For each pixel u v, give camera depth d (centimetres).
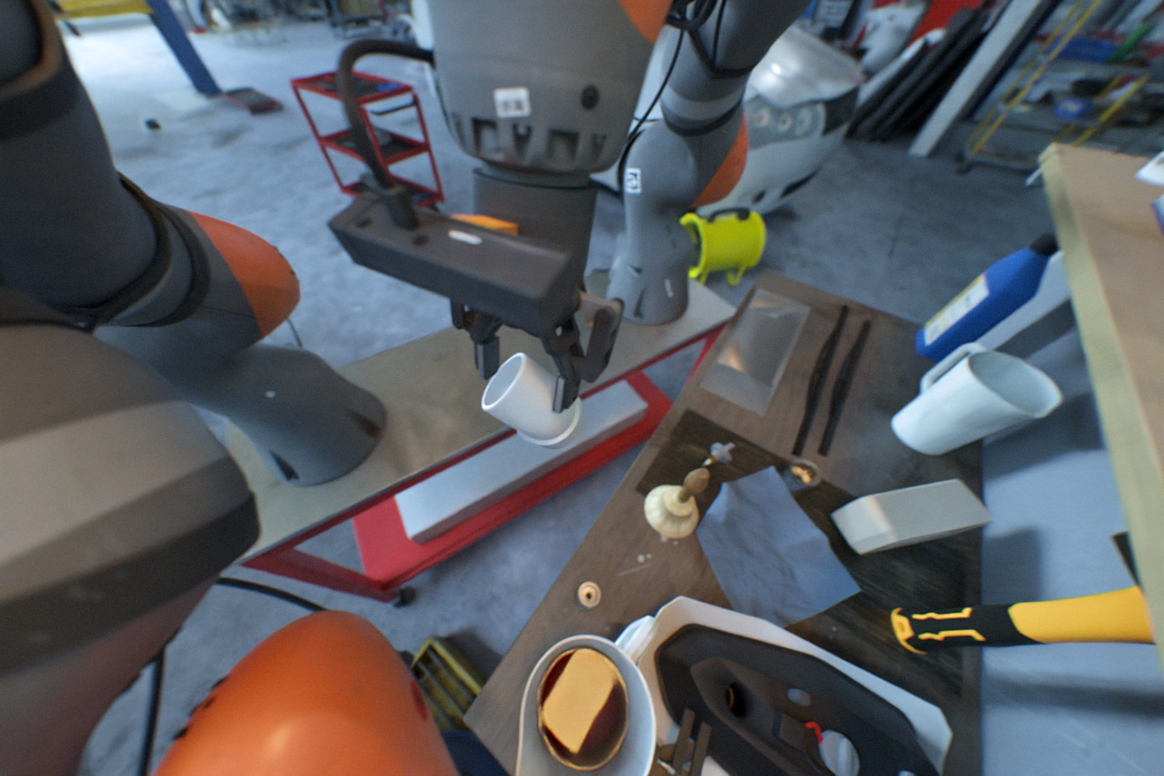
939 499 48.2
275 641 18.5
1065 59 286.1
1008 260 63.9
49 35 15.0
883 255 255.3
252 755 14.3
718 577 49.7
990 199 311.3
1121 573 37.1
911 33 446.2
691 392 70.0
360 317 210.5
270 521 64.0
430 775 19.2
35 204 18.4
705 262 208.1
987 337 79.7
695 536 53.3
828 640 45.5
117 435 13.3
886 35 524.9
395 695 19.1
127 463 13.2
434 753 20.2
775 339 79.2
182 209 37.3
